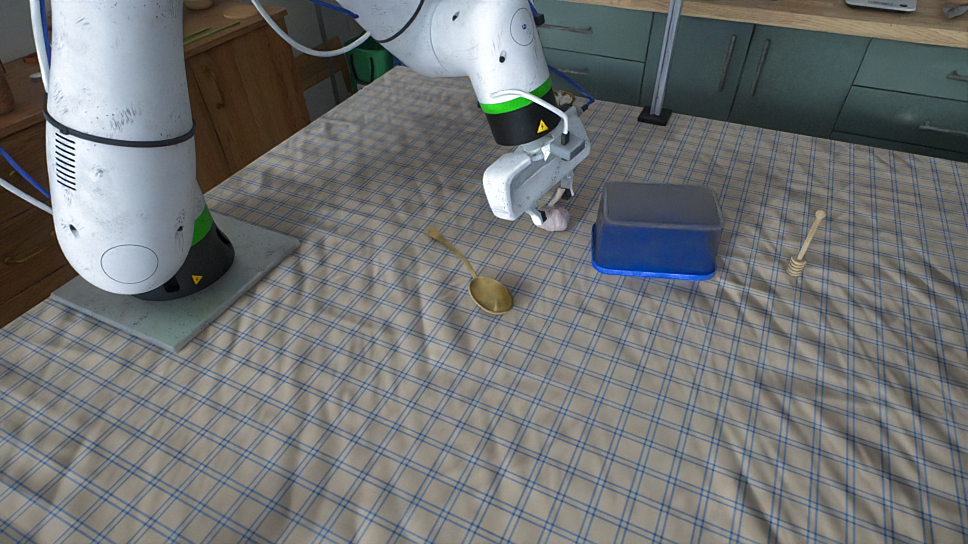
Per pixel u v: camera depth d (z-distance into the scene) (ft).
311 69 9.259
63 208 1.713
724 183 3.264
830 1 5.294
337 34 9.681
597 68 6.355
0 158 4.625
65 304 2.636
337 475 1.955
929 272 2.655
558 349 2.357
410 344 2.398
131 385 2.271
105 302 2.581
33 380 2.303
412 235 2.967
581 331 2.430
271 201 3.239
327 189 3.320
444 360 2.328
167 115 1.671
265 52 6.695
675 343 2.366
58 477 1.977
